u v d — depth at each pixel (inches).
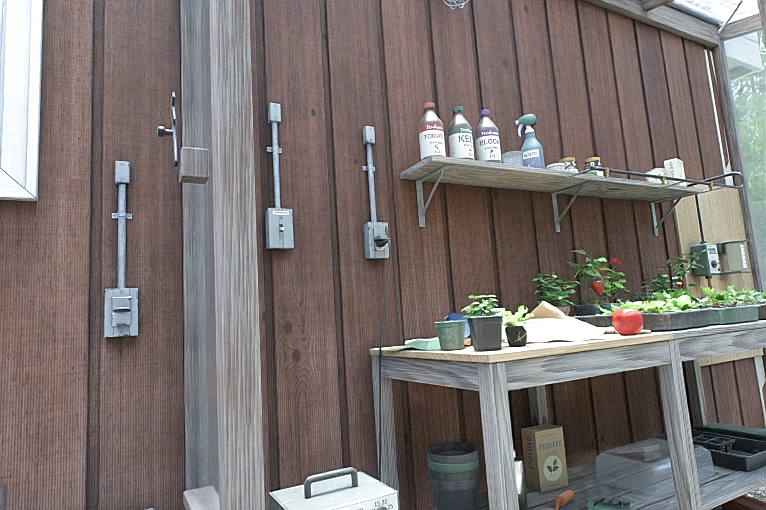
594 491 61.87
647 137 98.93
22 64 48.45
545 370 44.96
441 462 53.78
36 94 48.33
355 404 60.71
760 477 62.90
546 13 89.92
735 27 113.51
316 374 58.87
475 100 77.90
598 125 91.95
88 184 50.40
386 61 70.72
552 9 90.55
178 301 52.80
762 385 105.60
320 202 62.48
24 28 48.99
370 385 62.06
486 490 68.00
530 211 80.67
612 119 94.30
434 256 69.69
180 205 54.35
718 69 115.71
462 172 67.59
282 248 58.32
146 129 53.83
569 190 82.04
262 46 62.31
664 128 102.28
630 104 97.84
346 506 42.20
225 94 36.03
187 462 49.53
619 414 83.03
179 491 50.19
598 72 94.38
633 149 96.08
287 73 62.97
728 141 113.36
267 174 60.10
